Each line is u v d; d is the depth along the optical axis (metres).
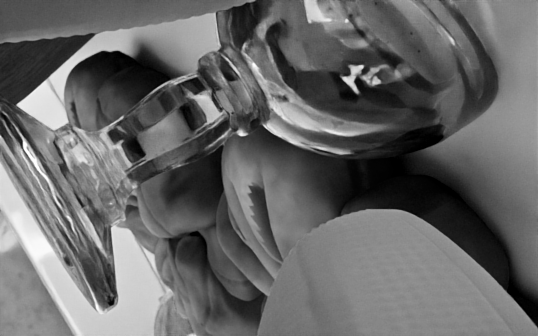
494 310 0.073
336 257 0.080
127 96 0.357
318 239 0.084
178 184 0.351
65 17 0.085
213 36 0.312
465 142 0.210
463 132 0.209
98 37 0.445
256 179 0.244
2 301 0.636
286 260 0.086
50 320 0.646
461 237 0.208
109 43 0.434
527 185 0.198
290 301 0.078
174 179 0.351
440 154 0.223
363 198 0.217
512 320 0.072
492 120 0.196
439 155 0.223
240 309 0.365
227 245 0.282
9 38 0.086
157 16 0.089
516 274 0.221
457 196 0.219
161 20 0.090
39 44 0.248
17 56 0.245
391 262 0.078
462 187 0.222
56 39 0.252
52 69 0.266
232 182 0.252
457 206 0.214
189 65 0.350
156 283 0.646
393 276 0.077
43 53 0.252
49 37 0.088
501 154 0.200
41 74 0.261
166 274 0.408
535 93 0.179
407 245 0.081
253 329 0.364
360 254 0.080
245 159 0.245
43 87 0.610
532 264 0.213
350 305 0.074
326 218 0.232
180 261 0.379
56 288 0.628
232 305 0.366
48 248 0.623
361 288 0.076
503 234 0.217
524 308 0.213
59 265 0.627
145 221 0.366
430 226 0.085
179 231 0.350
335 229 0.085
